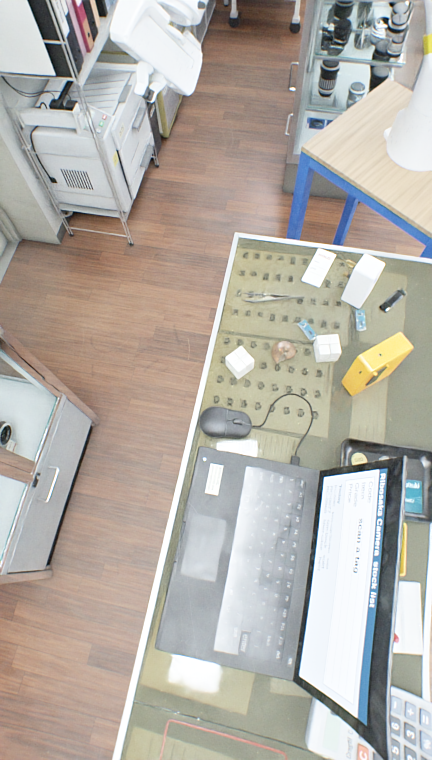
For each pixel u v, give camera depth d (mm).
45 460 1385
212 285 2024
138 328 1956
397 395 838
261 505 755
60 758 1386
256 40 2683
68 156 1682
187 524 749
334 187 2110
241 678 676
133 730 656
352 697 521
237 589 708
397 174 1097
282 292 935
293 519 745
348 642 560
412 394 837
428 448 798
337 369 863
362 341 884
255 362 877
